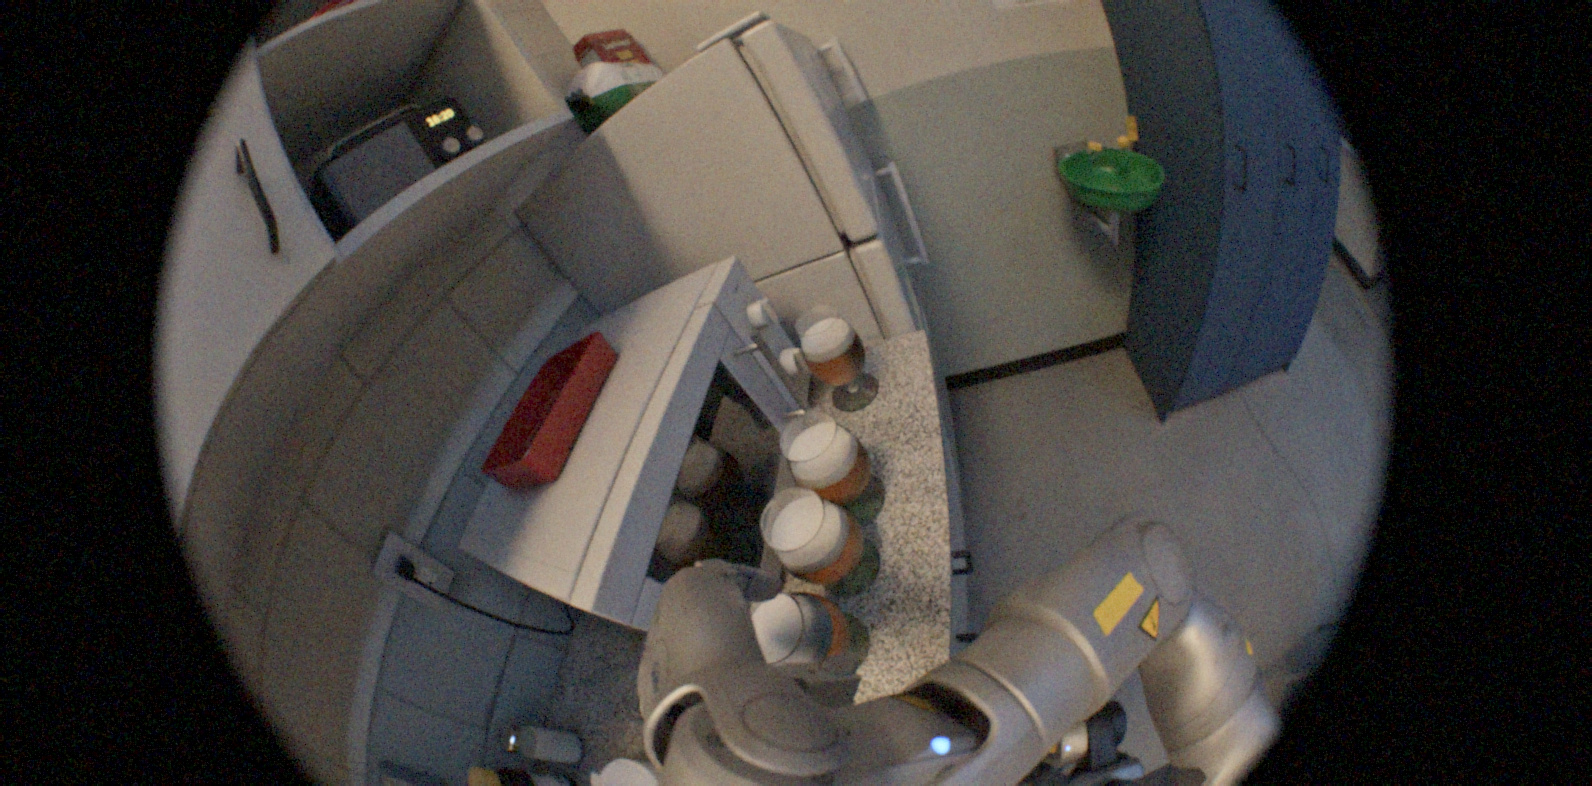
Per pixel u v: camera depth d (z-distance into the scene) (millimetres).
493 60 326
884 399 566
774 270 634
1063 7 471
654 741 84
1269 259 363
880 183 1013
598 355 432
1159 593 78
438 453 420
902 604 351
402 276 362
